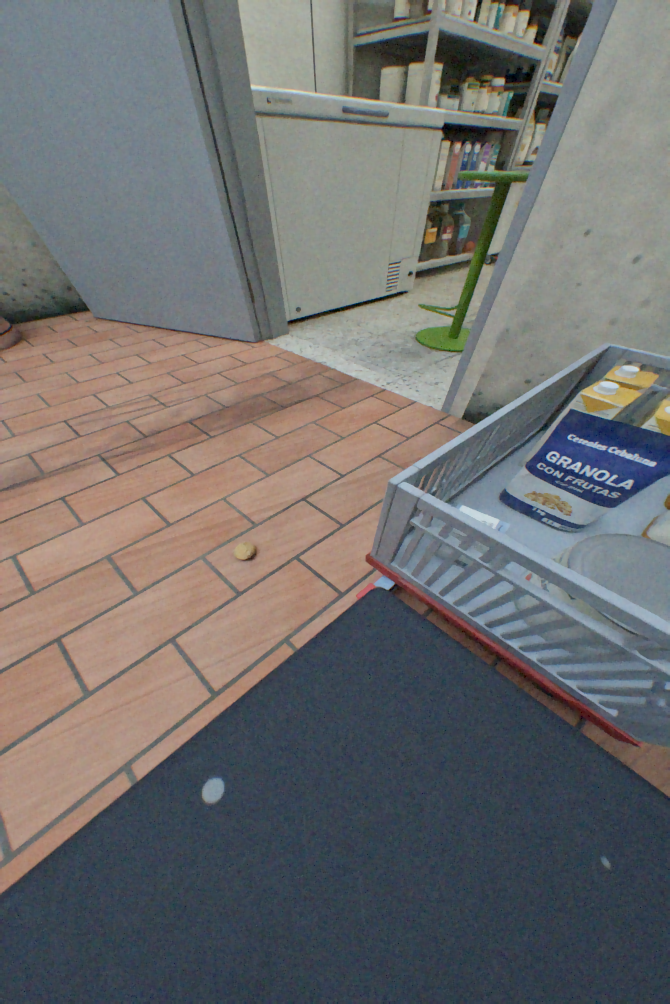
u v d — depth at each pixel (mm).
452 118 1649
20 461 911
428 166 1557
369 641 288
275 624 594
